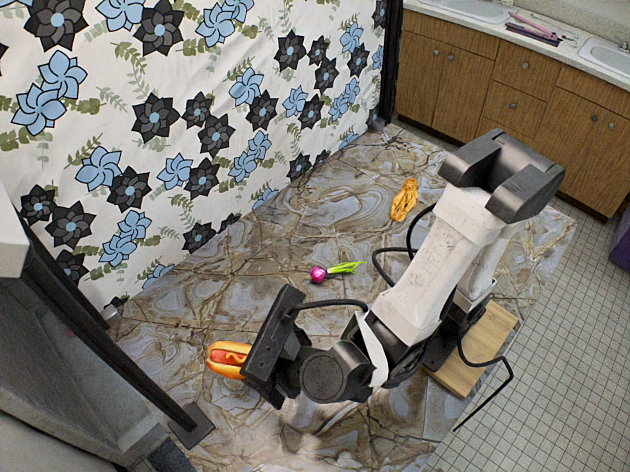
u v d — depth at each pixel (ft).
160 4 1.692
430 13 6.470
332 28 2.638
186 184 2.445
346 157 3.462
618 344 5.134
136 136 2.000
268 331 1.504
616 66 5.637
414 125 8.745
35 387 3.376
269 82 2.500
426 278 1.375
